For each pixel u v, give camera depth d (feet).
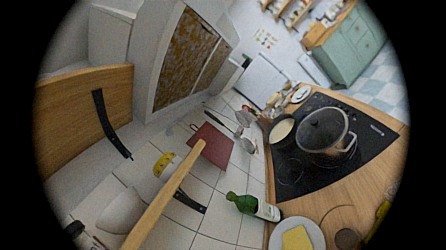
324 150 0.720
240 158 1.642
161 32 0.496
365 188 0.347
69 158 0.349
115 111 0.692
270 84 3.868
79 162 0.421
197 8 0.520
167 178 0.574
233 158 1.553
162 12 0.419
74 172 0.353
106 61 0.788
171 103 1.369
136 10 1.304
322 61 3.397
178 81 1.160
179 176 0.490
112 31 0.558
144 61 0.645
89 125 0.480
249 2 3.411
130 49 0.619
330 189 0.661
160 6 0.396
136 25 0.493
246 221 0.919
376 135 0.426
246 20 4.020
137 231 0.219
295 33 3.584
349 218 0.326
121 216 0.264
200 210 0.791
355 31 1.536
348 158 0.647
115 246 0.252
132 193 0.393
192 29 0.694
